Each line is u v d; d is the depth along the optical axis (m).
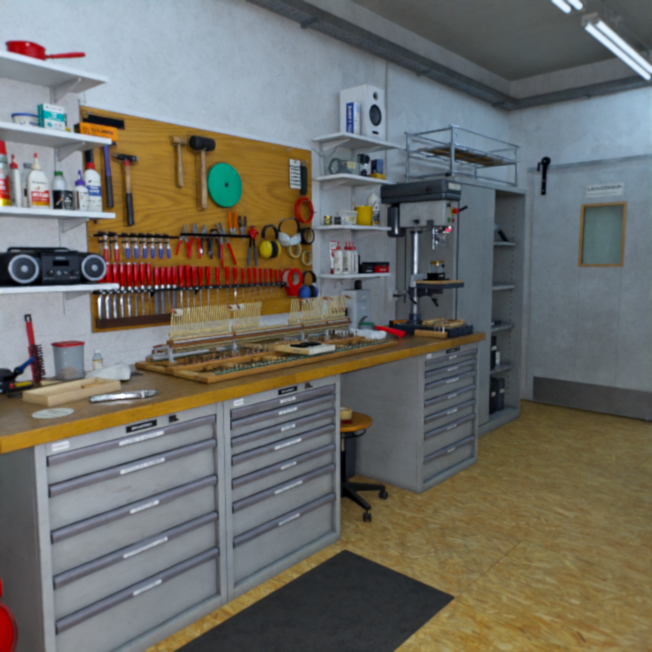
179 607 2.251
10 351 2.405
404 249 4.330
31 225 2.431
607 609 2.358
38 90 2.416
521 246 4.931
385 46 3.898
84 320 2.626
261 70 3.287
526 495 3.460
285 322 3.571
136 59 2.725
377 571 2.623
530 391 5.645
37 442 1.758
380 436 3.637
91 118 2.559
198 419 2.223
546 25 4.247
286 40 3.412
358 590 2.477
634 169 4.885
